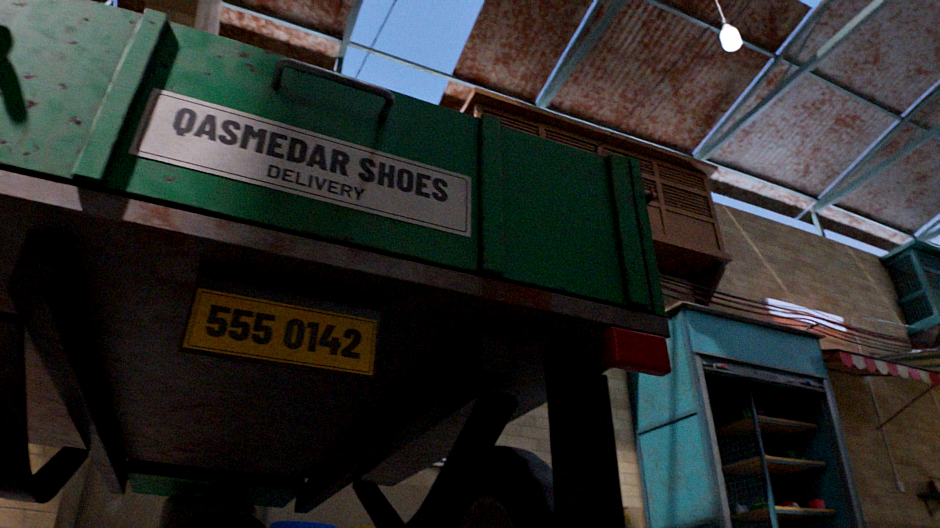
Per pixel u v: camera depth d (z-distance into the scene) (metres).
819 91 6.291
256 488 1.738
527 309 0.764
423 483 4.012
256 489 1.752
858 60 6.025
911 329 7.003
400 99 0.839
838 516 4.543
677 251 5.499
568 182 0.891
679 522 4.201
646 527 4.493
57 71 0.656
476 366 0.766
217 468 1.654
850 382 6.194
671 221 5.629
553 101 6.223
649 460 4.625
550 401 0.894
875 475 5.705
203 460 1.571
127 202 0.621
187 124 0.689
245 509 1.736
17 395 0.684
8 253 0.671
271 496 1.850
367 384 1.028
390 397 1.087
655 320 0.829
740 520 4.808
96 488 3.289
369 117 0.801
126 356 0.938
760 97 6.325
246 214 0.665
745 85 6.200
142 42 0.705
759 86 6.100
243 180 0.683
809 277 6.751
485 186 0.808
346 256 0.690
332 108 0.783
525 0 5.410
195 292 0.655
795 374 4.834
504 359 0.766
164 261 0.679
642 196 0.944
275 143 0.723
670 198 5.781
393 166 0.777
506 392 1.048
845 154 6.961
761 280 6.385
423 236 0.743
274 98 0.755
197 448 1.456
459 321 0.800
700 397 4.298
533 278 0.779
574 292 0.795
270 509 3.591
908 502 5.710
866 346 6.419
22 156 0.597
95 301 0.772
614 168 0.929
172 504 1.670
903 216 7.809
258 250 0.654
